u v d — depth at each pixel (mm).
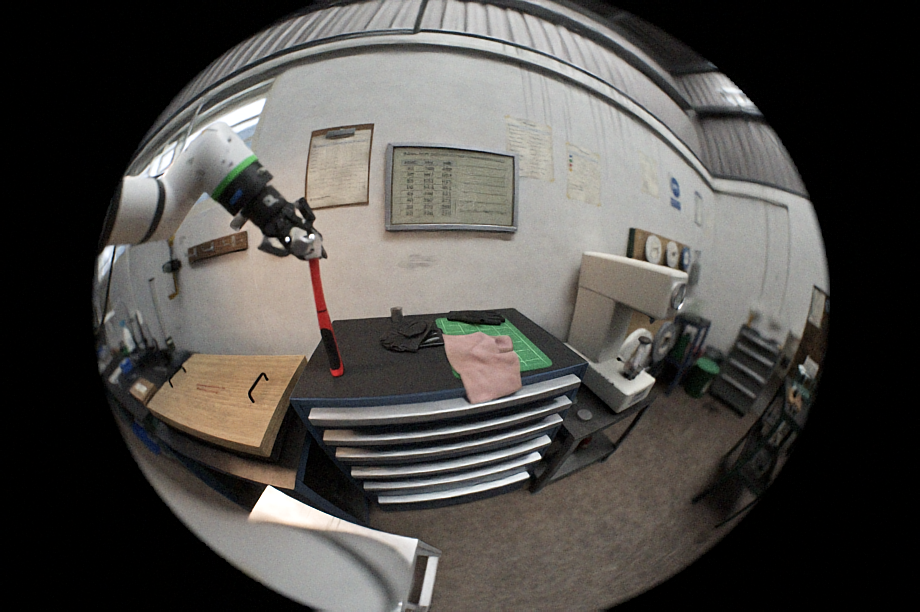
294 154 490
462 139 623
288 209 299
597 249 926
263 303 650
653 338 1280
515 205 748
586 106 627
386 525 617
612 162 774
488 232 779
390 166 598
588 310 881
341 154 543
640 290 611
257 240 565
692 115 785
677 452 799
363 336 638
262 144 420
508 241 809
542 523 629
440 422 460
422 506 694
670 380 1601
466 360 522
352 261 698
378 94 470
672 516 334
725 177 876
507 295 893
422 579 302
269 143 430
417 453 444
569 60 568
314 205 588
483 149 641
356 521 448
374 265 724
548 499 779
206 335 590
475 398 431
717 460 509
